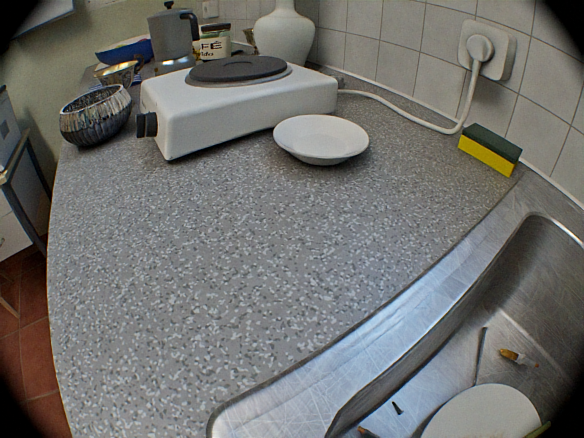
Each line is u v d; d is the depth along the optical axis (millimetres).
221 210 264
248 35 689
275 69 362
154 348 164
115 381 142
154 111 330
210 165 319
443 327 207
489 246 229
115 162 332
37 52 814
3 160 671
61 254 216
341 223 253
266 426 131
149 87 371
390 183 299
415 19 413
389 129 399
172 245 231
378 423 261
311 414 137
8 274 1178
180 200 274
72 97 1082
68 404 120
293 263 221
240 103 318
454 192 292
